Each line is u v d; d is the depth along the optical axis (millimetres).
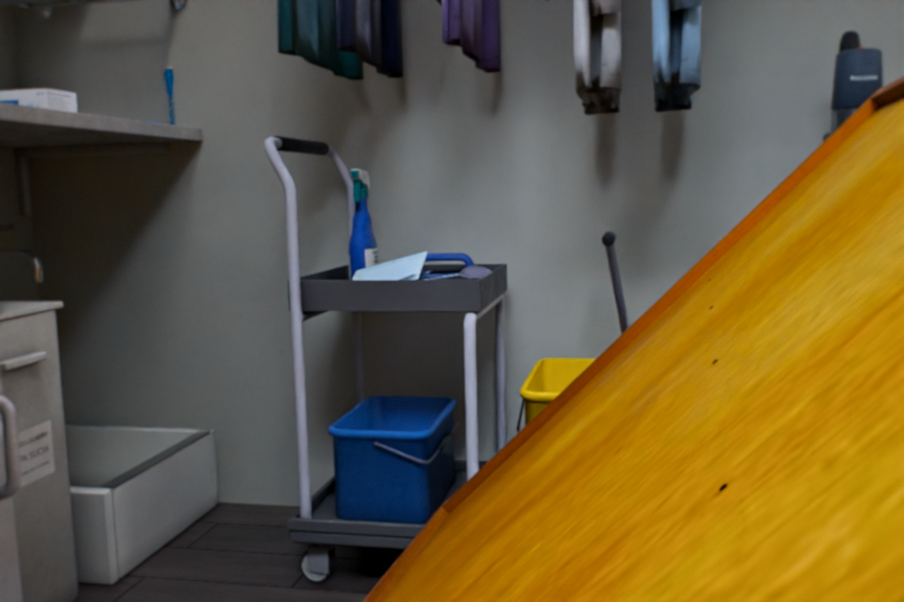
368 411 2003
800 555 214
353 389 2154
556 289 2018
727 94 1887
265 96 2104
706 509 304
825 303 417
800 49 1845
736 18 1863
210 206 2170
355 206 1926
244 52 2100
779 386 360
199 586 1782
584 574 366
